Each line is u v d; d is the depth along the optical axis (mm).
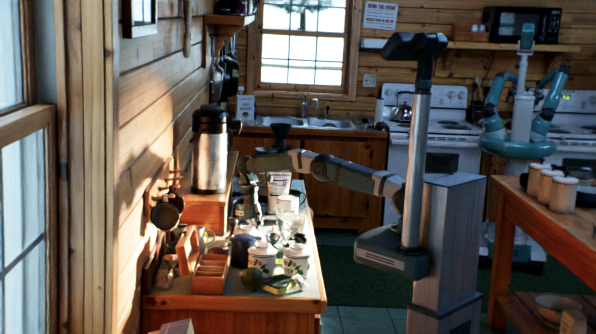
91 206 1713
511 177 4330
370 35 6468
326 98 6546
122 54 1858
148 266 2306
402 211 2371
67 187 1691
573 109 6546
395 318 4489
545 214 3534
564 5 6485
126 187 1973
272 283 2372
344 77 6633
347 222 6113
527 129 5274
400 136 5942
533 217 3669
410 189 2162
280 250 2786
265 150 3725
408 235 2188
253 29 6399
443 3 6438
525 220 3935
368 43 6361
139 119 2131
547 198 3714
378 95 6578
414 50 2107
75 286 1751
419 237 2258
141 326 2332
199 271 2370
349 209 6070
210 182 2970
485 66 6543
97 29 1633
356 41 6454
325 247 5743
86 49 1641
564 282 5292
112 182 1709
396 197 2375
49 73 1649
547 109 5449
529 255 5393
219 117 2926
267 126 5910
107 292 1762
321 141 5944
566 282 5295
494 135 5473
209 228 2912
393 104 6472
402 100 6473
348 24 6579
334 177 2514
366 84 6548
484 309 4704
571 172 3883
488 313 4469
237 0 4679
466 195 2262
